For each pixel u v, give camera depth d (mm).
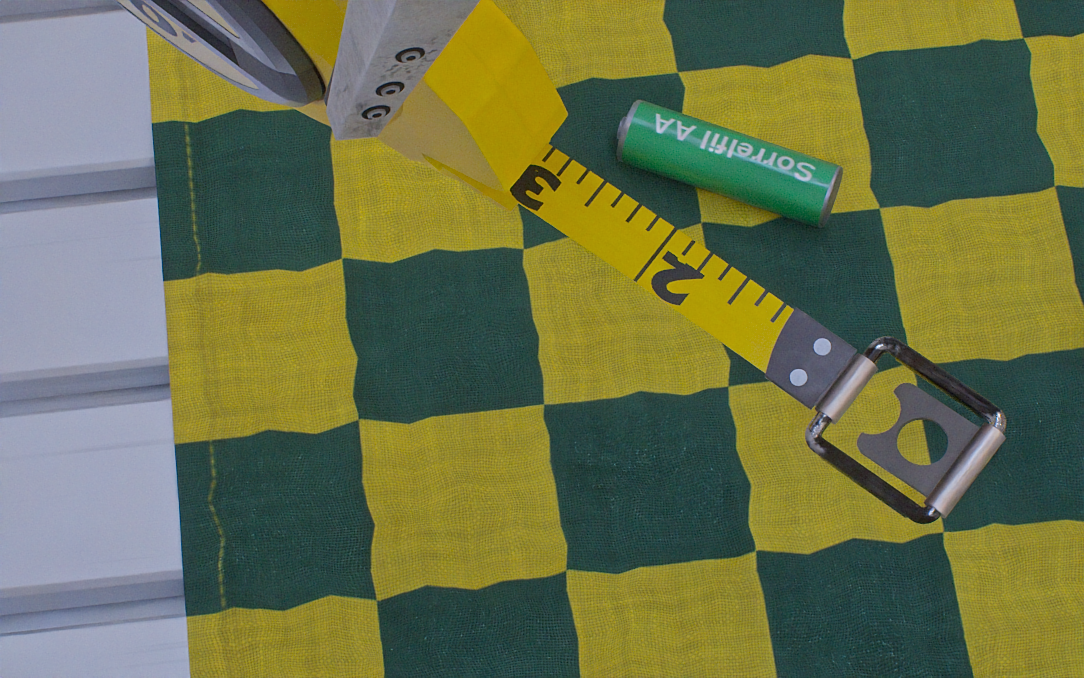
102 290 675
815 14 707
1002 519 649
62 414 661
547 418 660
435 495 651
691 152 675
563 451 656
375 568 644
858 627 637
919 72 699
